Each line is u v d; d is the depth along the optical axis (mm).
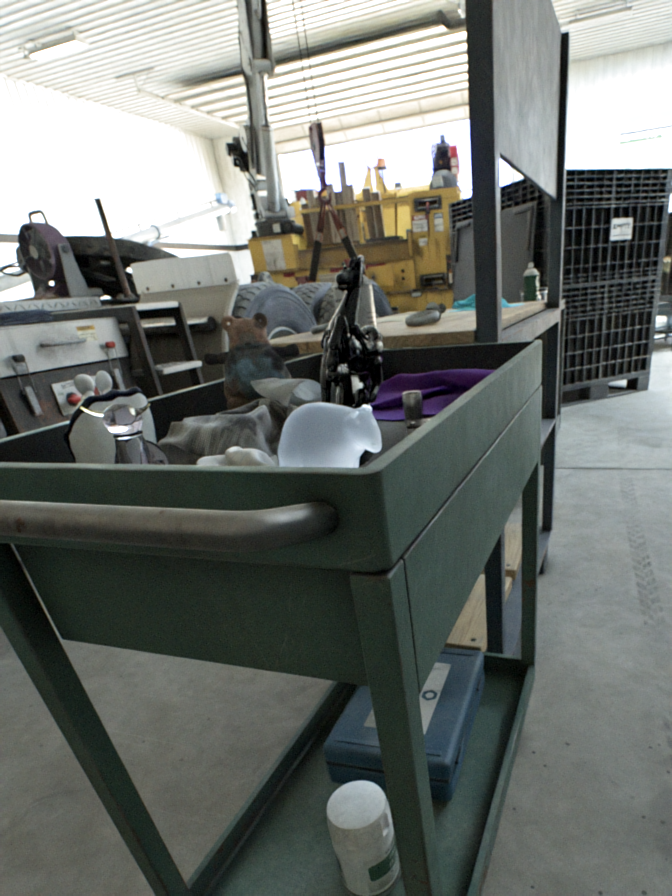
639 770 1180
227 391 731
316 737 1129
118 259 2882
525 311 1408
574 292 4069
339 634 435
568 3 10802
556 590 1881
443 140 7119
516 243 3985
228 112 14150
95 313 2274
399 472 356
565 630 1666
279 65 11733
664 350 6854
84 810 1213
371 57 11661
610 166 14503
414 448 378
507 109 949
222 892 848
